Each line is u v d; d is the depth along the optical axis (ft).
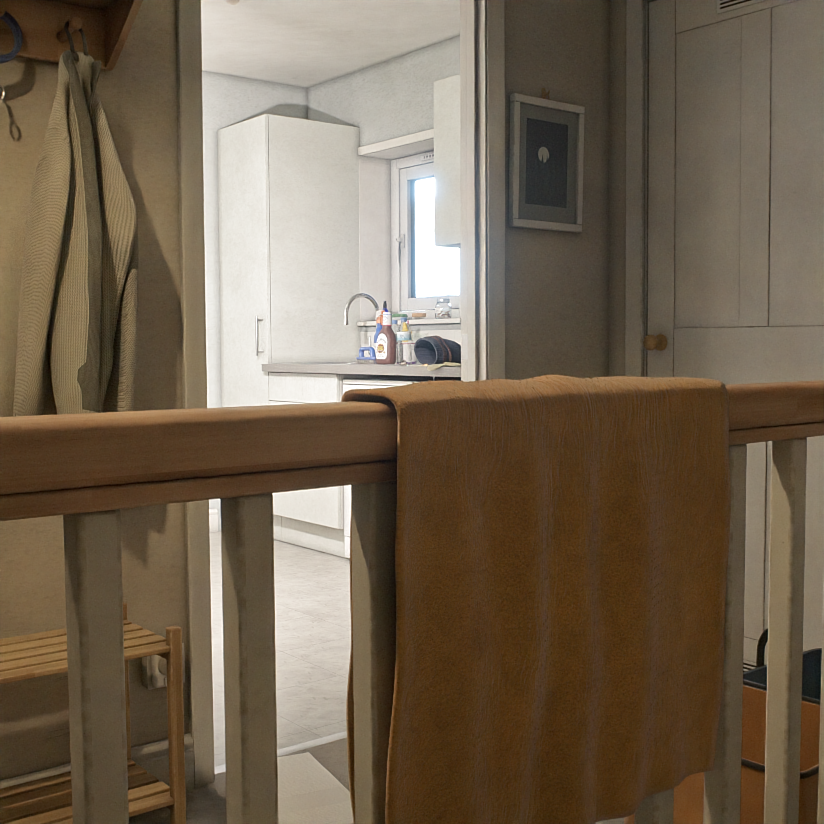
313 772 8.146
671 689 3.606
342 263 18.557
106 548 2.410
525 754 3.144
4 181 6.933
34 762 7.225
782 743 4.208
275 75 18.909
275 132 17.611
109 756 2.435
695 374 9.849
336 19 15.678
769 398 3.910
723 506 3.710
